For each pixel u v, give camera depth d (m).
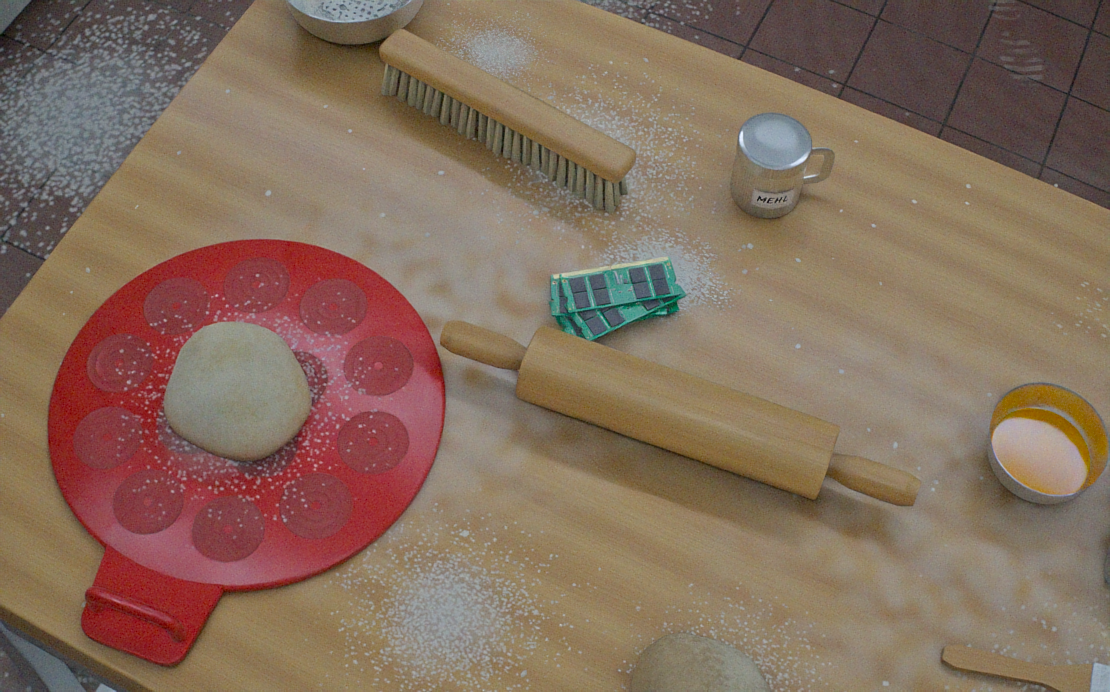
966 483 1.433
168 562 1.372
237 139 1.633
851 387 1.485
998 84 2.873
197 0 2.963
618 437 1.455
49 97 2.834
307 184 1.603
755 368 1.495
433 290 1.537
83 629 1.338
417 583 1.378
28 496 1.416
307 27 1.659
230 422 1.386
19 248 2.658
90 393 1.460
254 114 1.651
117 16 2.941
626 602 1.371
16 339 1.504
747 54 2.896
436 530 1.405
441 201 1.593
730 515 1.415
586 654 1.345
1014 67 2.897
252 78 1.678
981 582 1.381
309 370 1.475
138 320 1.502
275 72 1.682
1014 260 1.564
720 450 1.390
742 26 2.934
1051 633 1.355
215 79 1.677
